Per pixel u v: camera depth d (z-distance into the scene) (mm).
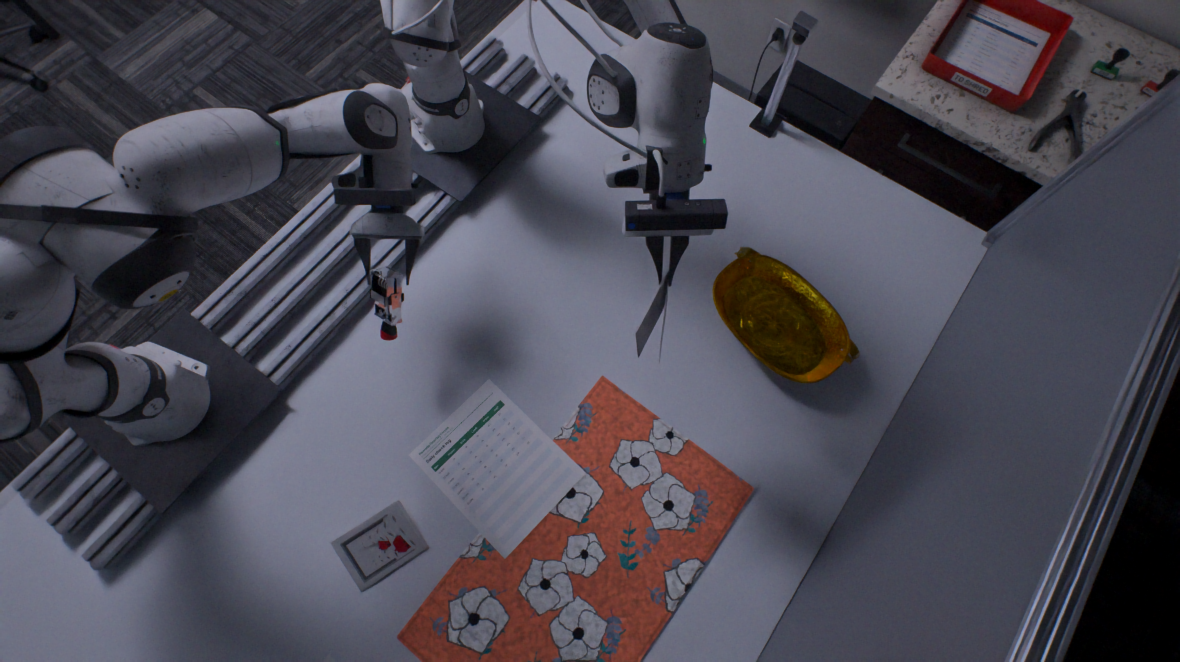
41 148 618
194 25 2683
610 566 1075
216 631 1038
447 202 1307
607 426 1167
